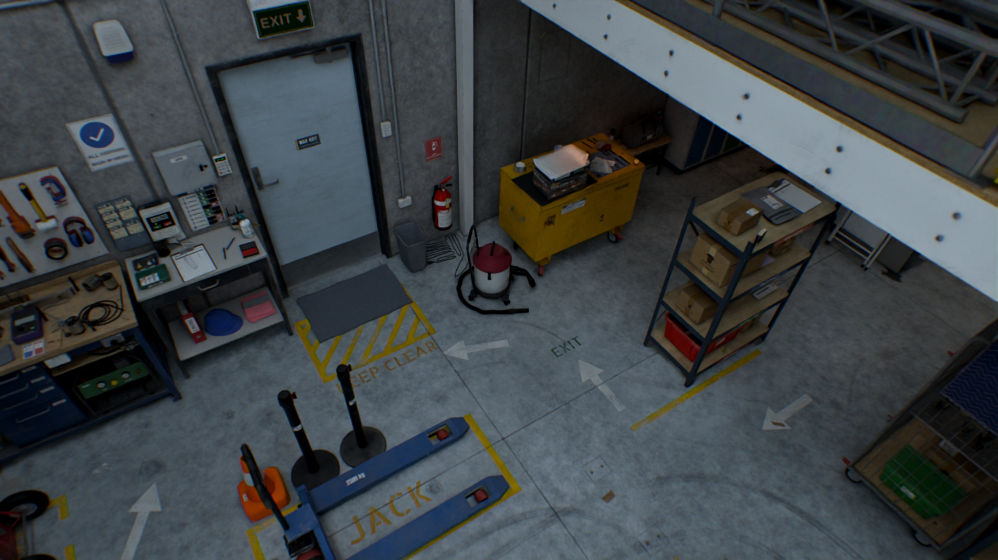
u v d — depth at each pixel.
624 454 4.246
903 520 3.979
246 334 4.615
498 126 5.269
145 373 4.179
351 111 4.498
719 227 3.808
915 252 5.422
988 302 5.405
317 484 3.991
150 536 3.751
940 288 5.509
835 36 2.673
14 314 3.722
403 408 4.447
